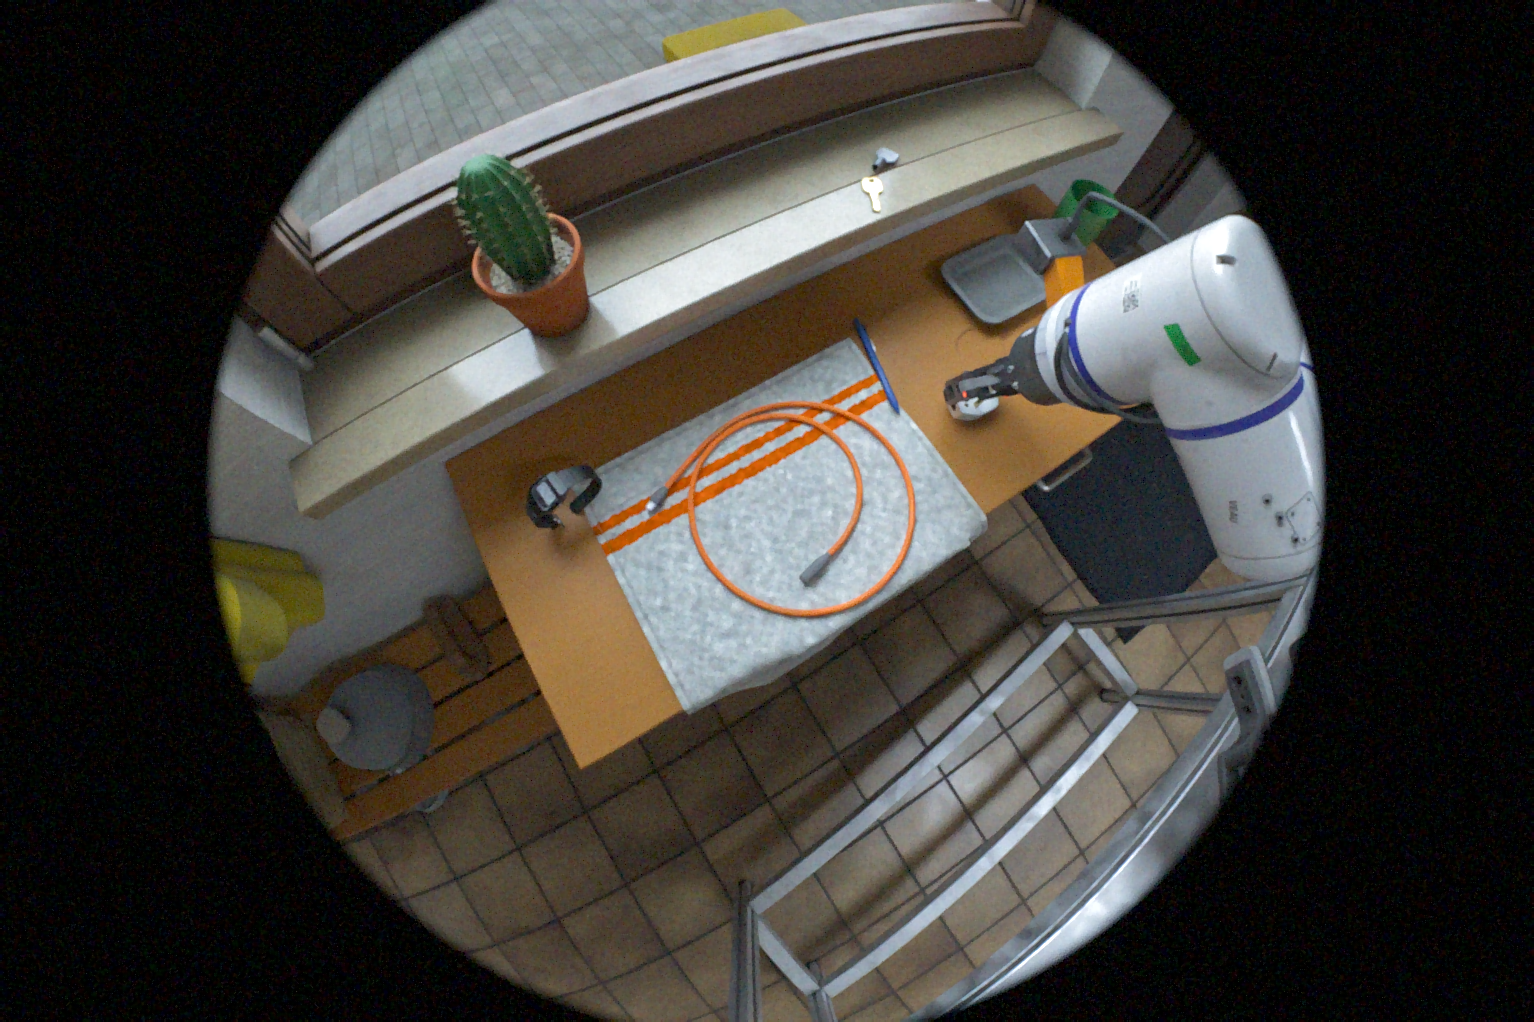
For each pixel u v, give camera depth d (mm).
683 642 476
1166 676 1259
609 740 449
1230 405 249
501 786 1128
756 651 474
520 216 316
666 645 474
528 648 472
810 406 552
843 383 568
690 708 459
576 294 395
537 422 546
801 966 927
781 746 1187
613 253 461
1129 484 1428
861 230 485
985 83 576
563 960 1001
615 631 480
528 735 777
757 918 939
